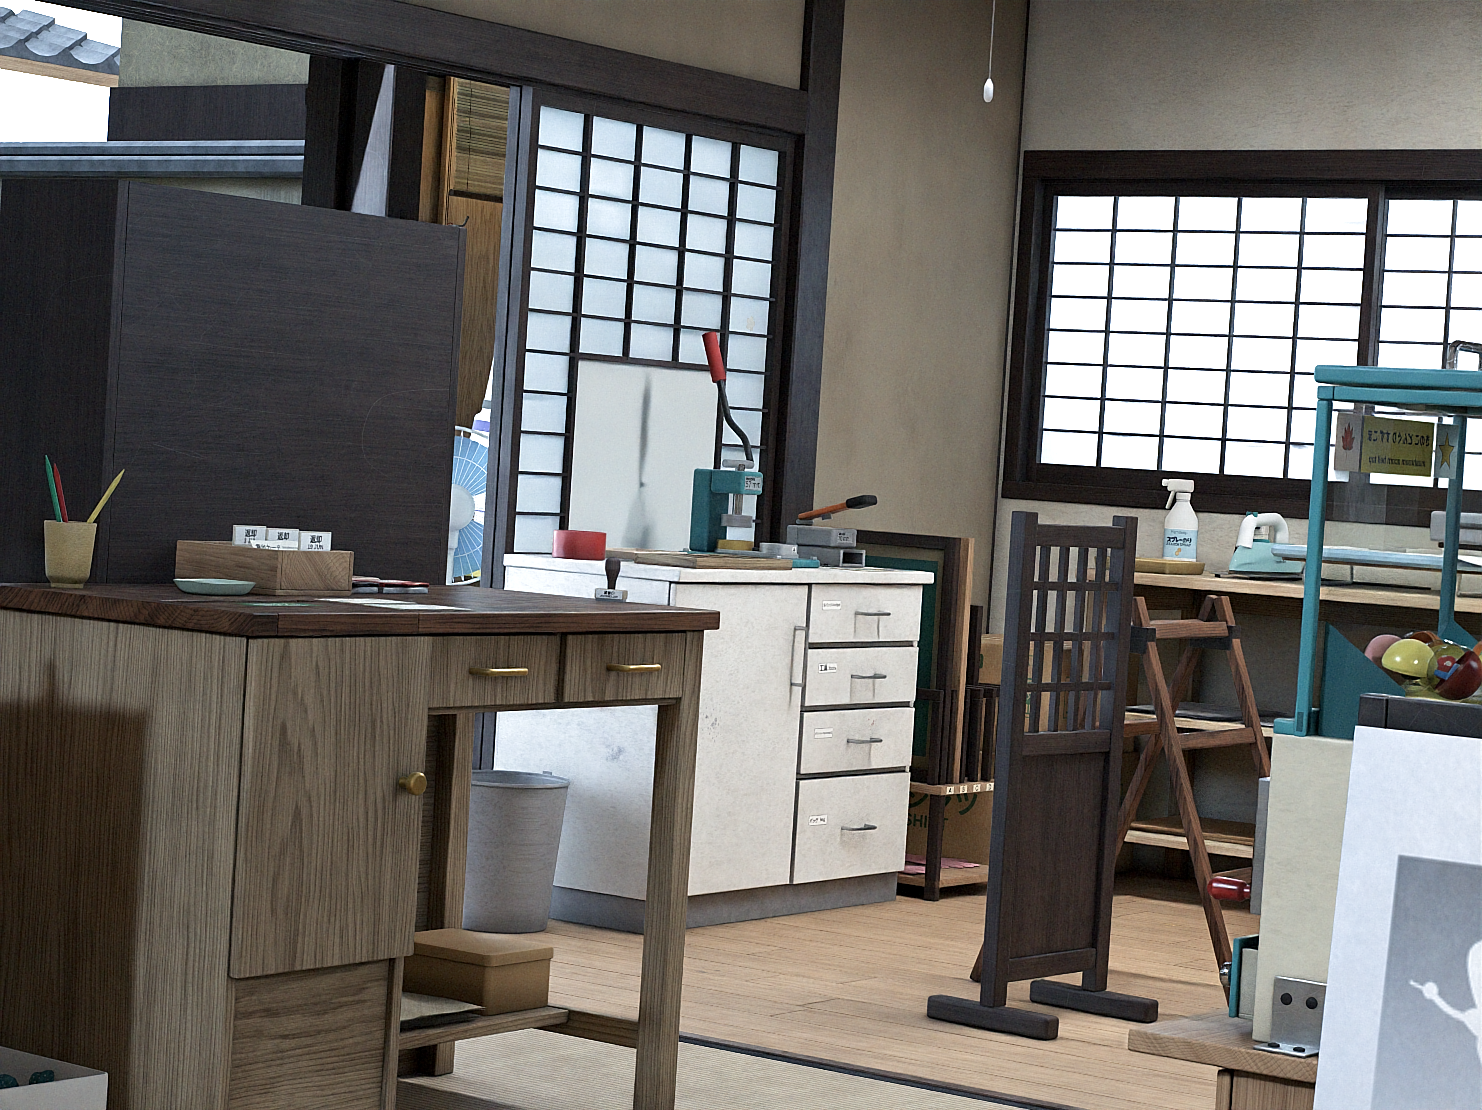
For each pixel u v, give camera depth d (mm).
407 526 5001
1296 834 2838
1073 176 8358
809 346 7746
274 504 4763
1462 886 1948
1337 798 2815
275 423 4753
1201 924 7298
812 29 7672
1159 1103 5181
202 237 4608
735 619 6748
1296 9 8006
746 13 7497
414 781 4223
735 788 6790
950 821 7910
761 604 6819
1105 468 8333
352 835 4178
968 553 7446
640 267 7289
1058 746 5854
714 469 7205
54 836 4215
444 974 4833
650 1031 4789
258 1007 4101
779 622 6877
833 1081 5196
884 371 8024
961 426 8329
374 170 8302
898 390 8080
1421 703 1990
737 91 7443
